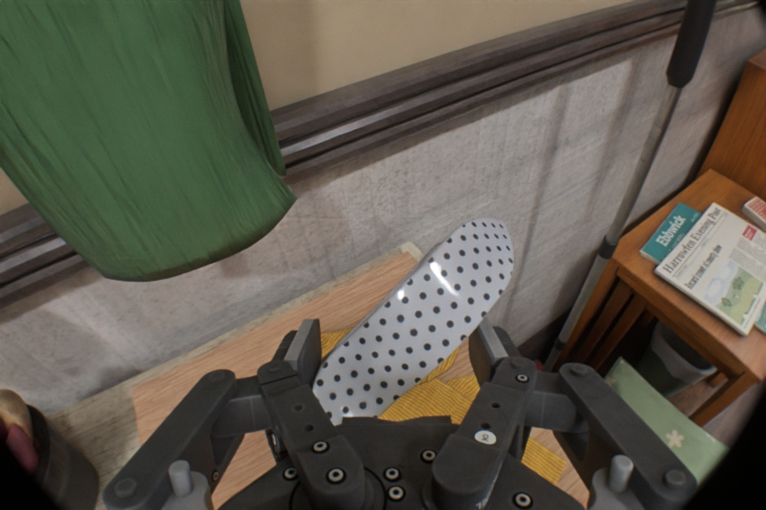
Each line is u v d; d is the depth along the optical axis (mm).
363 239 420
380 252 448
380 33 293
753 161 779
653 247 702
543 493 75
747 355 521
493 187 493
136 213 173
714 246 672
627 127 602
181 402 109
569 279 876
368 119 307
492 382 115
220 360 333
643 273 673
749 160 787
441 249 153
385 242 443
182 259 200
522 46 349
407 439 95
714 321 579
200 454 98
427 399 288
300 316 361
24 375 292
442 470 75
